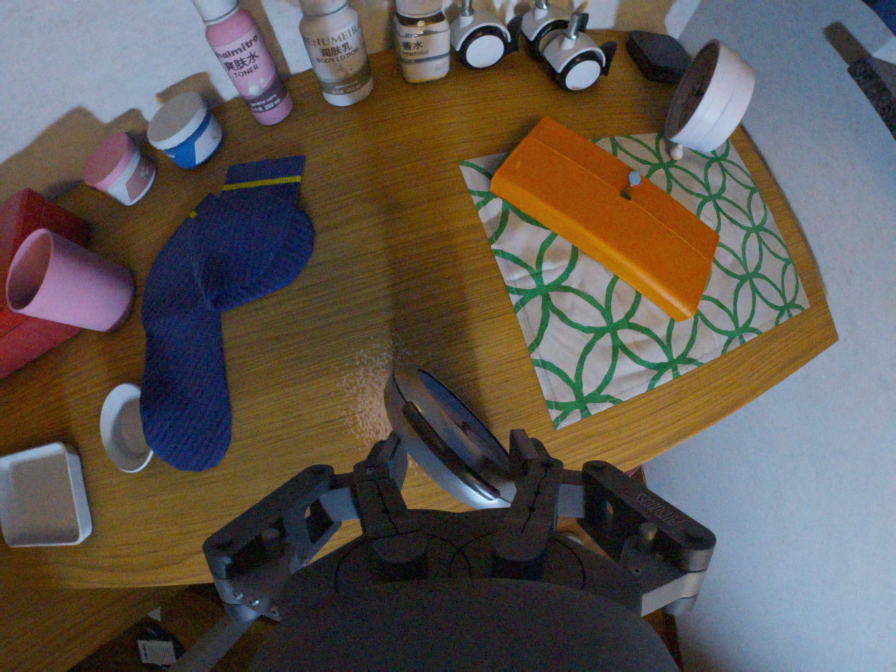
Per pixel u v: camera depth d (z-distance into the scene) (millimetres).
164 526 209
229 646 357
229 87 280
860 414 262
